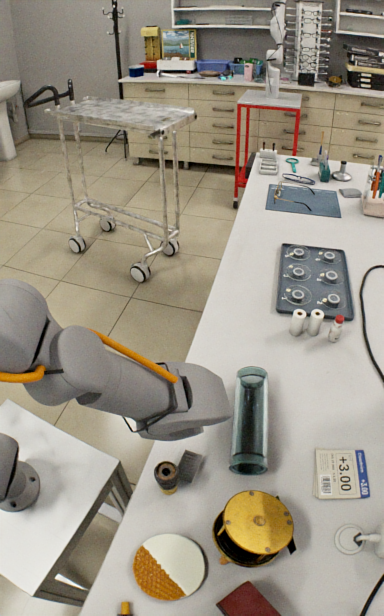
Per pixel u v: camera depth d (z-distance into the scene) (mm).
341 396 595
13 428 643
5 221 2668
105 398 331
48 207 2845
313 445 517
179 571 348
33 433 637
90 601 310
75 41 3697
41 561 413
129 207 2807
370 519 388
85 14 3520
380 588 291
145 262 2010
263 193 1318
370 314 771
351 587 303
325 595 301
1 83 3679
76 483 550
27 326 290
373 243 1015
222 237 2415
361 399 583
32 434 635
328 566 338
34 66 3986
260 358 692
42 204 2893
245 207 1232
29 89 4155
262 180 1414
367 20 2778
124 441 1213
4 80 3874
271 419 570
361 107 2625
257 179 1423
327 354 686
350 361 663
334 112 2713
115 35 3257
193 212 2713
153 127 1569
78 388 302
